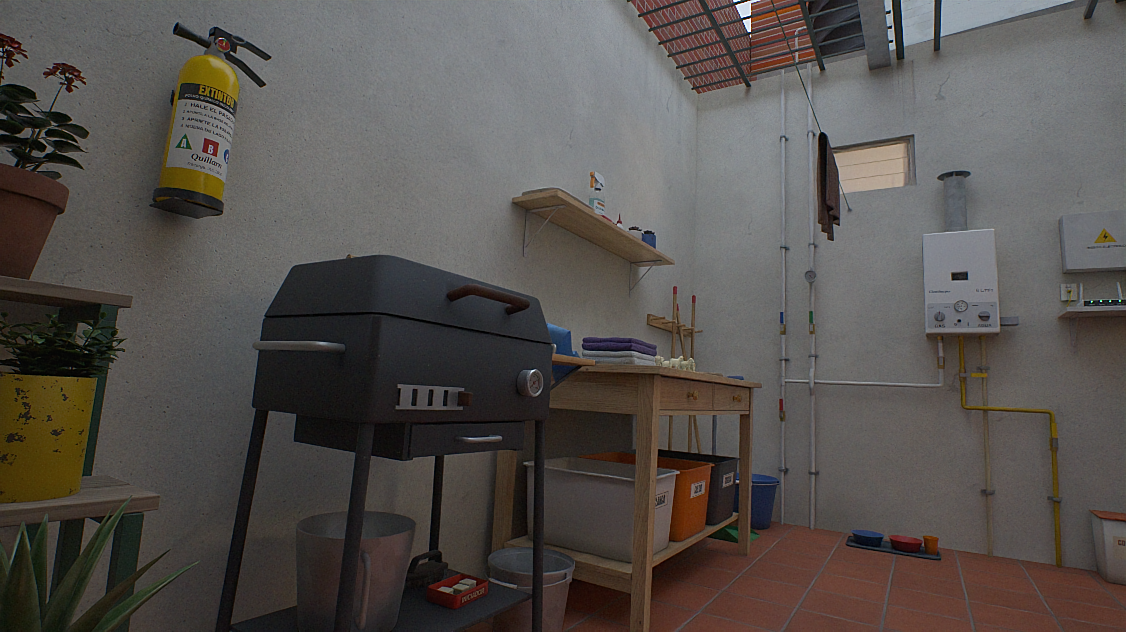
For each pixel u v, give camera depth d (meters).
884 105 3.199
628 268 2.856
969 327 2.700
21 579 0.457
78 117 0.982
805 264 3.305
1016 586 2.162
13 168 0.771
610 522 1.714
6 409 0.639
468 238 1.851
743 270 3.500
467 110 1.863
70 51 0.973
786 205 3.417
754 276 3.457
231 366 1.200
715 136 3.738
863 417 3.020
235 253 1.214
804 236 3.332
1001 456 2.672
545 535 1.833
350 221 1.467
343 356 0.951
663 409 1.694
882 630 1.678
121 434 1.026
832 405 3.112
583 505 1.769
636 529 1.587
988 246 2.707
